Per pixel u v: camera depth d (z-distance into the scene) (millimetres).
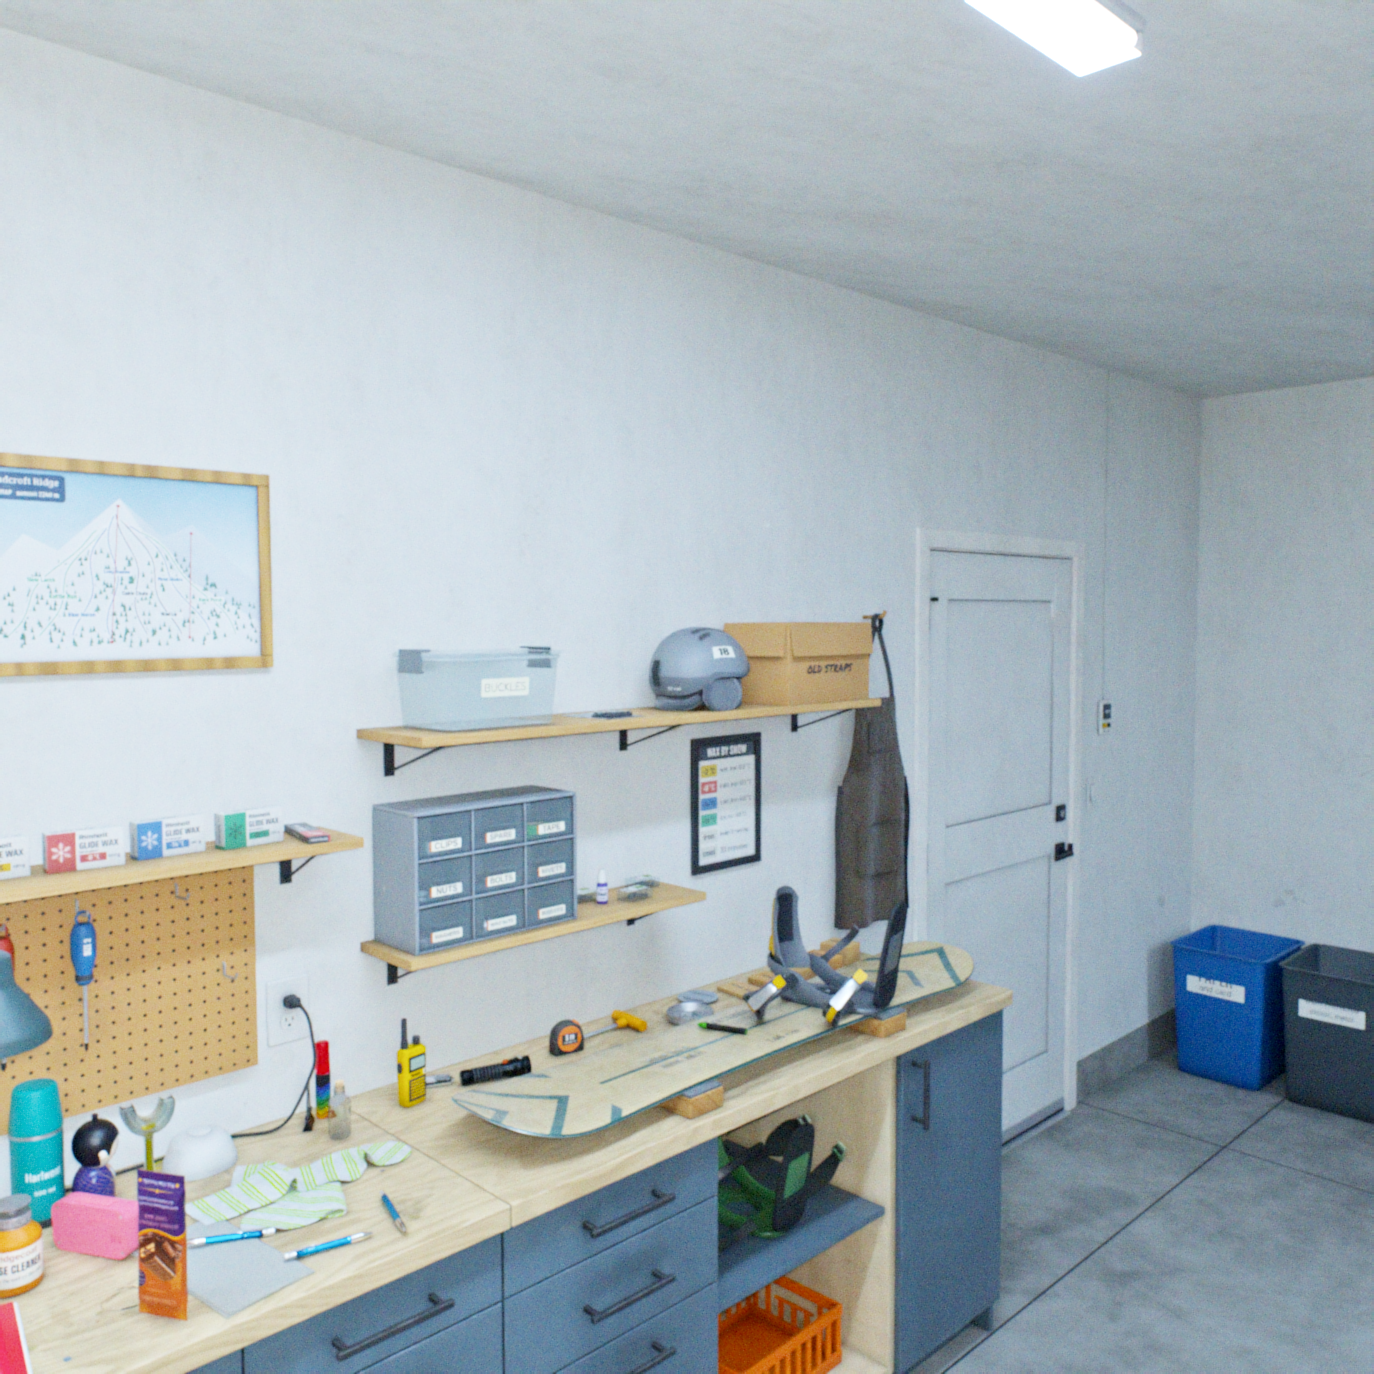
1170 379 4600
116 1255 1726
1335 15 1805
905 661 3578
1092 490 4368
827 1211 2688
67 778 1938
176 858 1950
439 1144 2103
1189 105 2123
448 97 2083
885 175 2458
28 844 1821
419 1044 2284
